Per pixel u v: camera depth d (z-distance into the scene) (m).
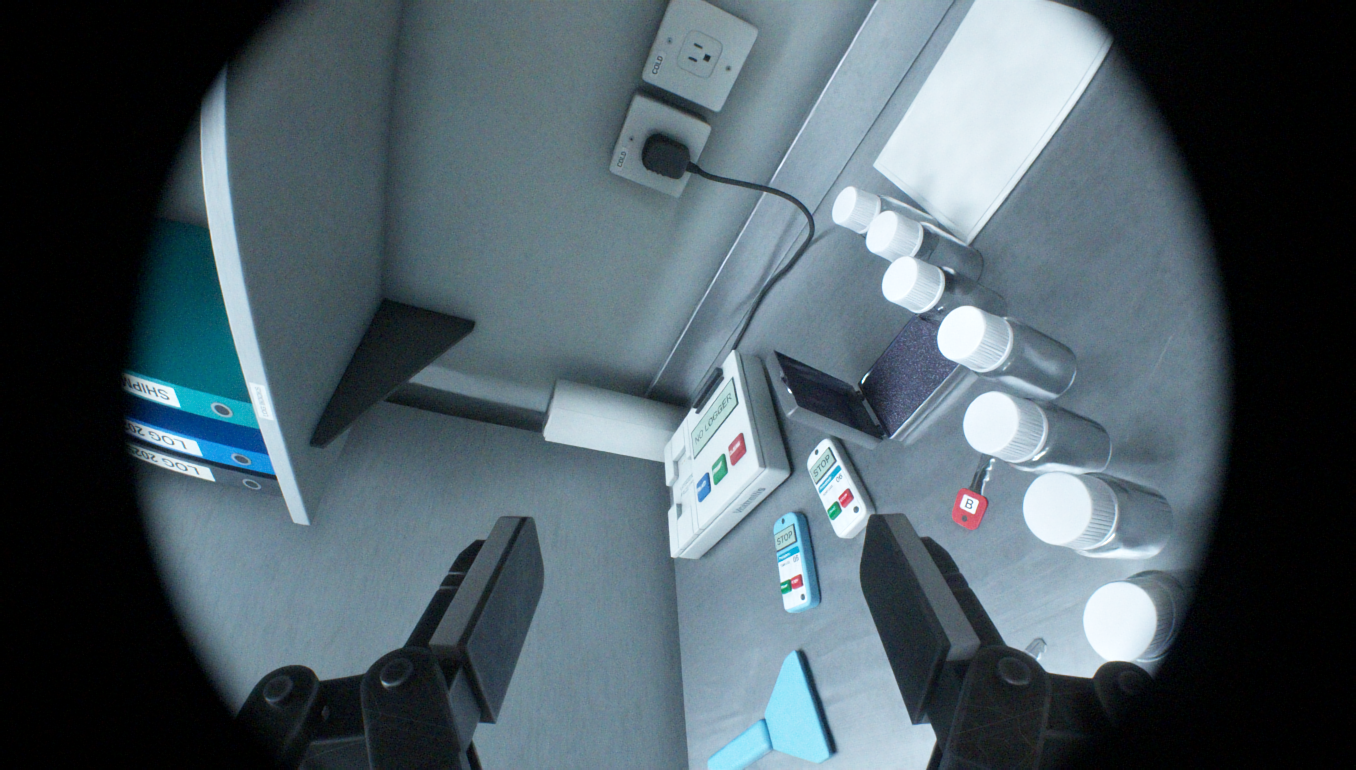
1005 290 0.312
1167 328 0.212
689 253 0.636
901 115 0.451
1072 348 0.261
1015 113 0.321
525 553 0.103
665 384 0.771
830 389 0.411
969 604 0.083
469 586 0.086
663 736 0.583
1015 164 0.316
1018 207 0.313
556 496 0.746
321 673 0.474
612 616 0.661
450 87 0.464
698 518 0.564
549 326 0.710
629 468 0.838
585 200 0.571
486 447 0.750
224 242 0.265
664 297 0.686
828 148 0.510
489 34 0.432
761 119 0.515
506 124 0.498
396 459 0.675
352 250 0.478
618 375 0.797
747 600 0.513
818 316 0.513
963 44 0.381
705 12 0.406
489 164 0.529
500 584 0.089
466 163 0.525
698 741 0.529
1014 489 0.277
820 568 0.421
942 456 0.332
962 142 0.367
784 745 0.387
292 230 0.336
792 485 0.488
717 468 0.540
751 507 0.528
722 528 0.562
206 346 0.423
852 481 0.394
